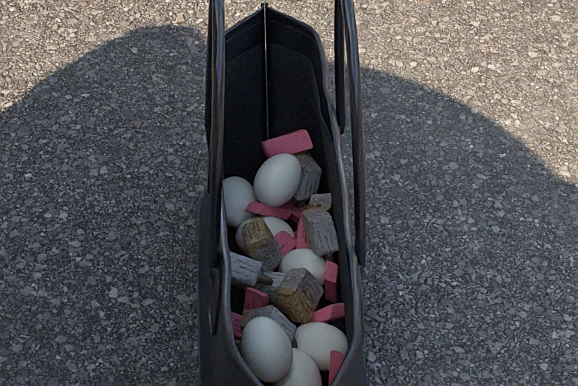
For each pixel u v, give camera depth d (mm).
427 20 1471
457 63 1416
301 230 1190
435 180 1283
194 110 1353
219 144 874
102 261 1198
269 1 1492
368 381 1104
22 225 1229
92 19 1462
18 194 1259
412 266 1200
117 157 1299
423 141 1324
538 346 1135
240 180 1213
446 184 1279
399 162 1301
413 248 1217
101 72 1395
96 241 1216
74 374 1104
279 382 1054
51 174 1280
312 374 1055
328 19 1469
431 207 1256
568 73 1407
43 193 1261
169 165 1292
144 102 1361
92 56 1414
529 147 1320
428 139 1327
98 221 1235
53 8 1475
